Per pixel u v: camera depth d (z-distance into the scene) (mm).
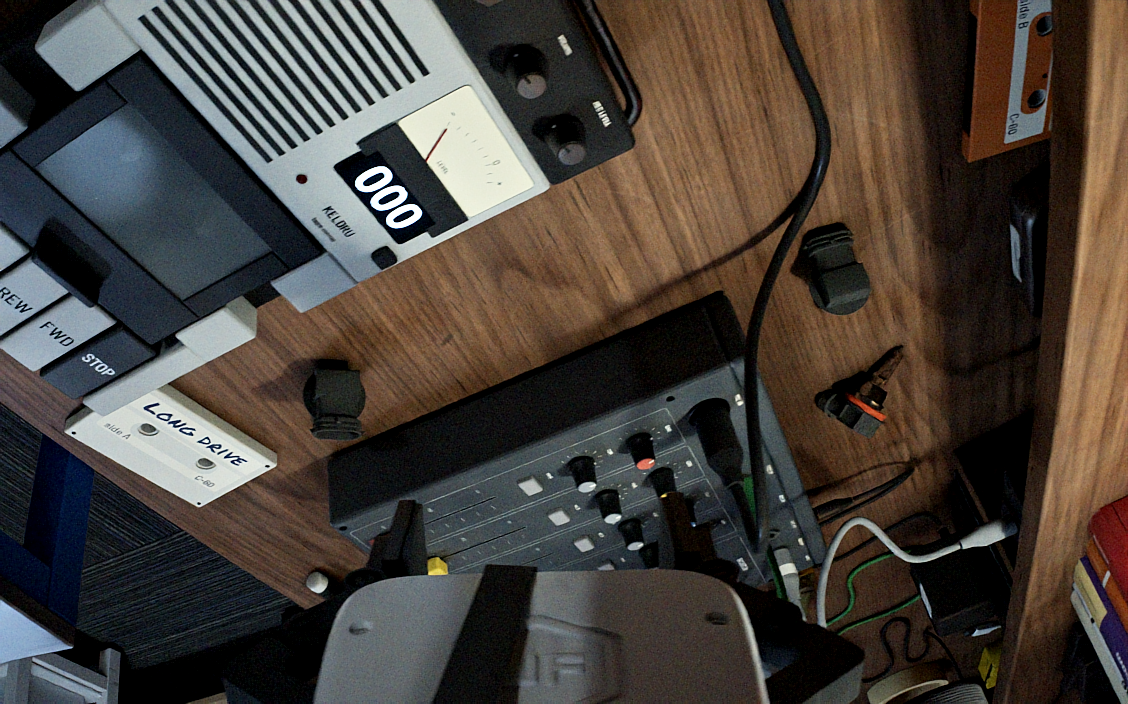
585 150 313
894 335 535
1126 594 422
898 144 422
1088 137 239
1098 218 265
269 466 505
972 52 381
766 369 536
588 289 459
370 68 289
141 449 475
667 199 424
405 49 286
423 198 331
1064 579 511
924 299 515
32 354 353
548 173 335
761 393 469
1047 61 386
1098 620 483
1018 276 498
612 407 461
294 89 289
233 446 487
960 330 545
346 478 505
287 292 354
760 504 389
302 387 475
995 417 634
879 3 361
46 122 278
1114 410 362
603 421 462
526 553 549
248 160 306
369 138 307
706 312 472
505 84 303
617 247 441
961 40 382
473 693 175
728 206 434
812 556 634
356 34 279
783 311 499
